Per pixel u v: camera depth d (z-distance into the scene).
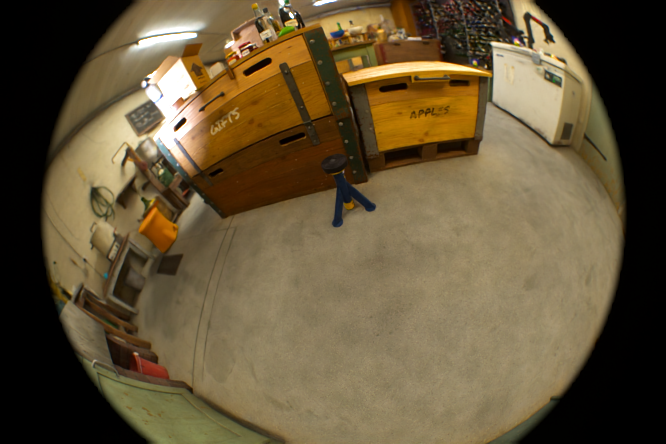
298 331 0.584
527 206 0.537
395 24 2.639
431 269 0.586
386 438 0.218
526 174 0.635
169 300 0.871
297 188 1.053
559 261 0.303
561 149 0.557
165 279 1.047
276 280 0.767
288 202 1.113
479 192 0.708
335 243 0.805
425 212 0.754
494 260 0.495
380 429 0.254
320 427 0.297
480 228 0.600
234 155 0.845
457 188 0.772
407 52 1.948
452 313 0.455
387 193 0.902
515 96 0.837
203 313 0.735
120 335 0.368
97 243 0.597
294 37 0.427
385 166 1.017
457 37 1.401
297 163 0.912
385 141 0.875
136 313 0.852
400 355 0.430
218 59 2.862
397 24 2.554
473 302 0.444
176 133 0.673
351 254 0.743
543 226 0.436
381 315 0.544
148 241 1.566
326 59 0.508
